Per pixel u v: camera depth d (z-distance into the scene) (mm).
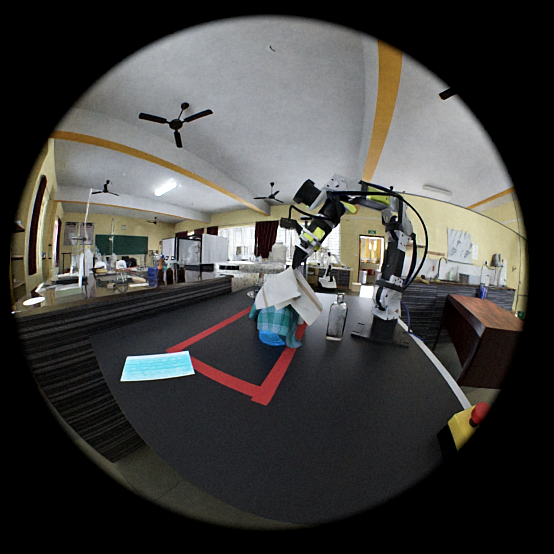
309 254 386
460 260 1258
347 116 1450
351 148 2297
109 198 3169
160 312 615
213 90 1047
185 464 69
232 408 192
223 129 2011
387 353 319
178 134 1462
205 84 896
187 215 6918
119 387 151
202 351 356
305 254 363
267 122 1891
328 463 84
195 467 69
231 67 675
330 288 4927
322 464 84
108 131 799
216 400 205
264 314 408
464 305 590
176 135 1476
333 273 5530
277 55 510
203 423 150
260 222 7138
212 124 1825
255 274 1444
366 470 53
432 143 1069
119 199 3570
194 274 1088
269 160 3218
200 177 3102
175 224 9976
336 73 663
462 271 1254
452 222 1284
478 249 1001
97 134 647
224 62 569
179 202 5829
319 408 192
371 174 2461
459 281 1191
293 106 1464
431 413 87
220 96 1196
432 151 1255
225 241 3540
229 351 373
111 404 263
